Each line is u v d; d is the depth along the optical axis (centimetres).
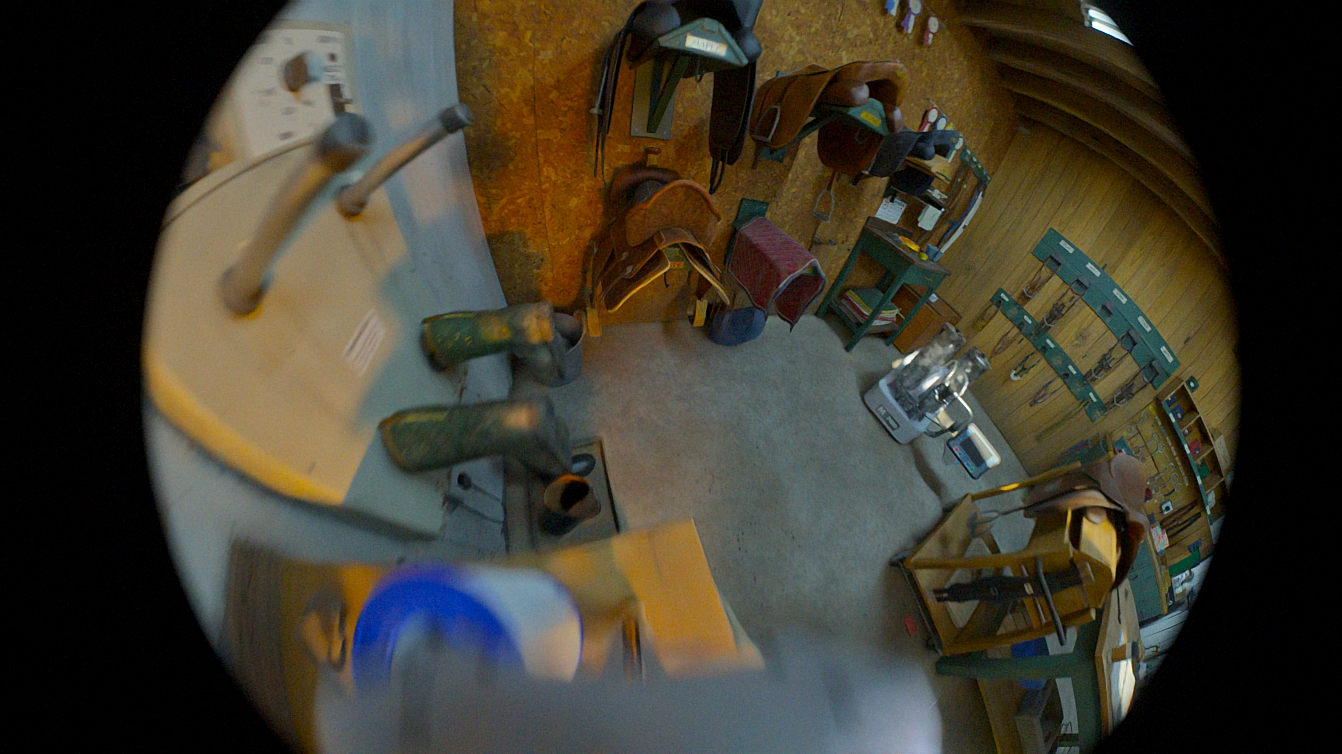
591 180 95.9
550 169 86.2
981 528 93.7
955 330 107.6
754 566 92.5
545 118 70.2
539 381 126.0
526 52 48.8
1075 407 105.4
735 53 39.8
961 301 200.4
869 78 45.6
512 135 70.2
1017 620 53.7
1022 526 111.2
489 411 31.1
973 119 92.1
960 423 107.6
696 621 19.1
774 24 57.6
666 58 60.0
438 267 59.7
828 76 50.7
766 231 115.3
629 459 113.6
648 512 100.6
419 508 31.9
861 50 65.8
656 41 35.8
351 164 7.4
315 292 15.6
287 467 10.5
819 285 112.3
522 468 100.7
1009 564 44.7
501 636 7.5
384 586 6.8
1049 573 31.4
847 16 52.6
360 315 24.1
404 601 6.8
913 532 107.4
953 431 113.0
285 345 11.7
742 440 129.4
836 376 173.5
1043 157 84.6
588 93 68.3
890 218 155.2
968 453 103.9
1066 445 111.7
